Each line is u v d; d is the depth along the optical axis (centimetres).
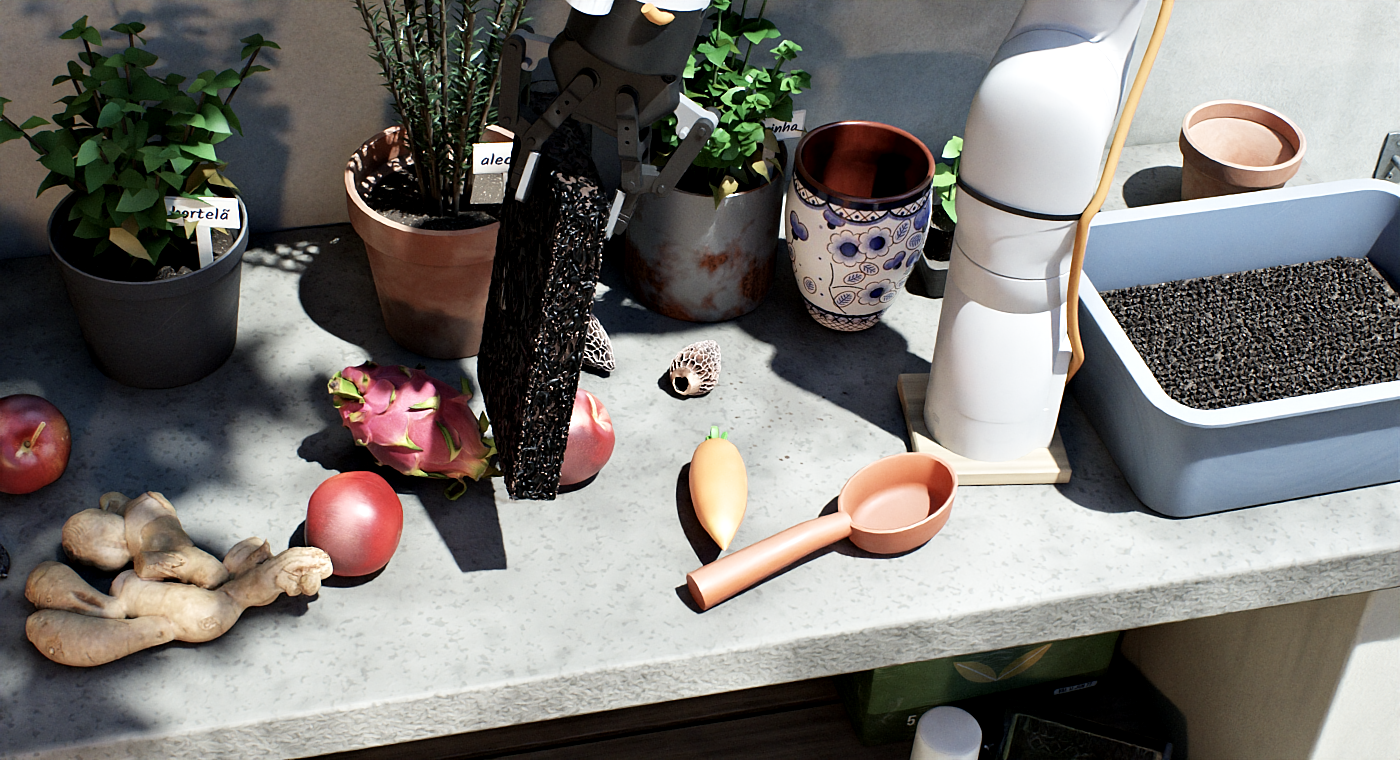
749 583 147.6
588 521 153.4
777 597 148.9
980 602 149.8
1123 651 215.0
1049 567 152.8
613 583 149.0
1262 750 188.1
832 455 160.2
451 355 165.2
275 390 161.8
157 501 146.8
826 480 158.2
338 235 176.6
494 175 165.6
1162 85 191.1
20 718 136.8
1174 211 165.9
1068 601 151.2
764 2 162.9
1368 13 191.6
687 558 151.2
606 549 151.4
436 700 141.2
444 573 148.7
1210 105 183.6
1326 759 180.5
